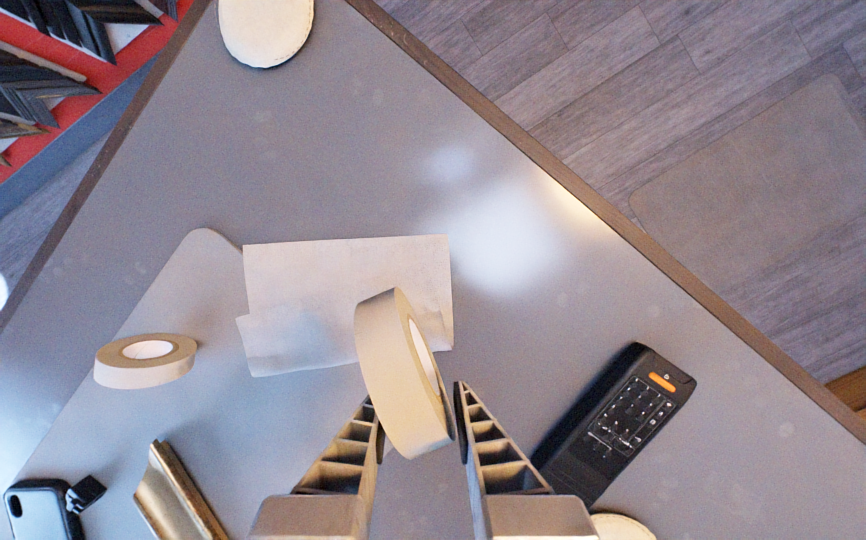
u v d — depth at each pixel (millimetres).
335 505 79
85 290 335
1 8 741
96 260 330
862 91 974
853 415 273
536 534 72
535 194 280
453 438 121
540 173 278
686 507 296
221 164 305
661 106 1033
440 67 276
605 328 286
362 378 309
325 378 313
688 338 280
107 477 351
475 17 1060
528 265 287
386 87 283
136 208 319
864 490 279
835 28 964
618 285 281
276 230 307
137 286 328
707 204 1040
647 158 1053
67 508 328
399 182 290
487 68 1073
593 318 286
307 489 86
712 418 285
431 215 291
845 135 981
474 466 95
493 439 113
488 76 1075
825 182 1000
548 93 1062
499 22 1054
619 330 285
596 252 280
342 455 105
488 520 76
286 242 306
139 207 319
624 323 284
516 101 1075
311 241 303
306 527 74
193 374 327
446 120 281
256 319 311
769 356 275
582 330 288
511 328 294
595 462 276
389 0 1081
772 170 1011
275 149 299
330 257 303
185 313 320
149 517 316
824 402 274
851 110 975
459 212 288
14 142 1069
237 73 295
